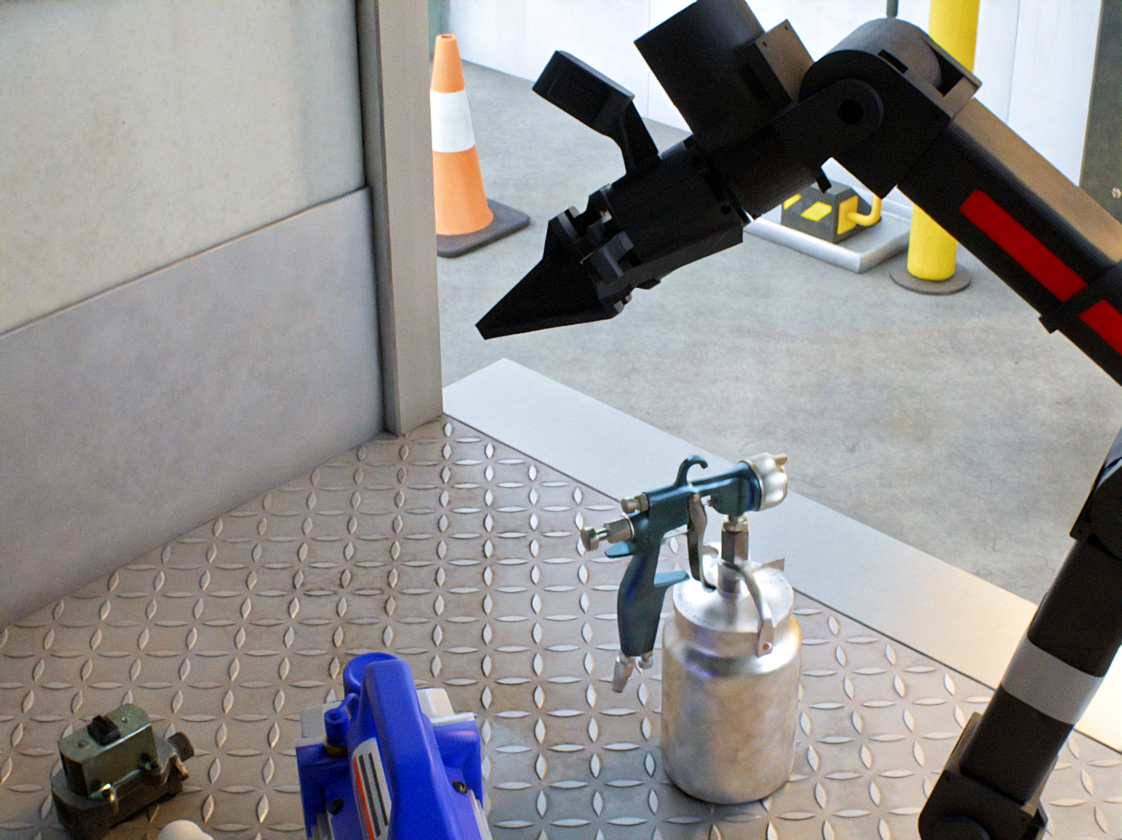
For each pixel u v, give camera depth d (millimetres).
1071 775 1260
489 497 1578
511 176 4752
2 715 1314
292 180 1484
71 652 1383
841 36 4529
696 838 1210
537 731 1308
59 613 1427
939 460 3521
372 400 1646
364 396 1636
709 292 4156
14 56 1237
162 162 1375
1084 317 861
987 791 1019
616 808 1236
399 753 942
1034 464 3508
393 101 1504
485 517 1551
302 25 1430
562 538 1524
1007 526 3319
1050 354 3904
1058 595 942
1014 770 1010
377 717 973
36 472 1380
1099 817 1221
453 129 4291
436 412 1692
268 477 1579
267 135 1446
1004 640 1399
